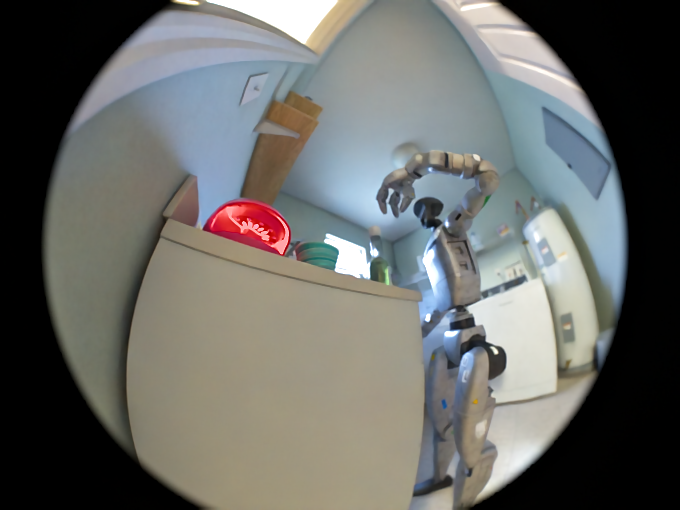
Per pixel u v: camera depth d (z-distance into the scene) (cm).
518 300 70.7
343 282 28.9
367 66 80.4
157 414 5.1
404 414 22.6
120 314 7.5
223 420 9.7
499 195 149.6
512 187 132.2
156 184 11.7
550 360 30.6
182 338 12.0
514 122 70.6
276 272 22.7
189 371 10.7
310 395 17.2
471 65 54.7
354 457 13.5
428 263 54.5
